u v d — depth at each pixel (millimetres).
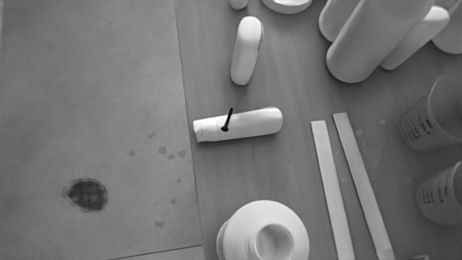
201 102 570
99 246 1223
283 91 589
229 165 538
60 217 1245
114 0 1571
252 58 481
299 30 633
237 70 531
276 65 604
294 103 583
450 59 638
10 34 1472
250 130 516
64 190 1277
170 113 1411
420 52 638
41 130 1345
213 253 494
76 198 1271
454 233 531
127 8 1562
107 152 1337
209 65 594
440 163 568
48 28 1496
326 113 581
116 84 1434
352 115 584
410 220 532
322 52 621
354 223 524
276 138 559
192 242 1252
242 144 551
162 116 1404
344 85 602
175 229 1263
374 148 566
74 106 1388
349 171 551
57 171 1298
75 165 1311
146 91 1435
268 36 623
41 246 1208
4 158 1298
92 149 1336
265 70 599
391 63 595
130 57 1481
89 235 1233
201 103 569
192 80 582
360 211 531
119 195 1287
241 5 627
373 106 593
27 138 1330
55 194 1270
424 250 519
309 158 553
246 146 551
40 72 1425
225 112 567
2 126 1338
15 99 1378
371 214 527
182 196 1304
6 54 1440
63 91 1405
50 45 1470
